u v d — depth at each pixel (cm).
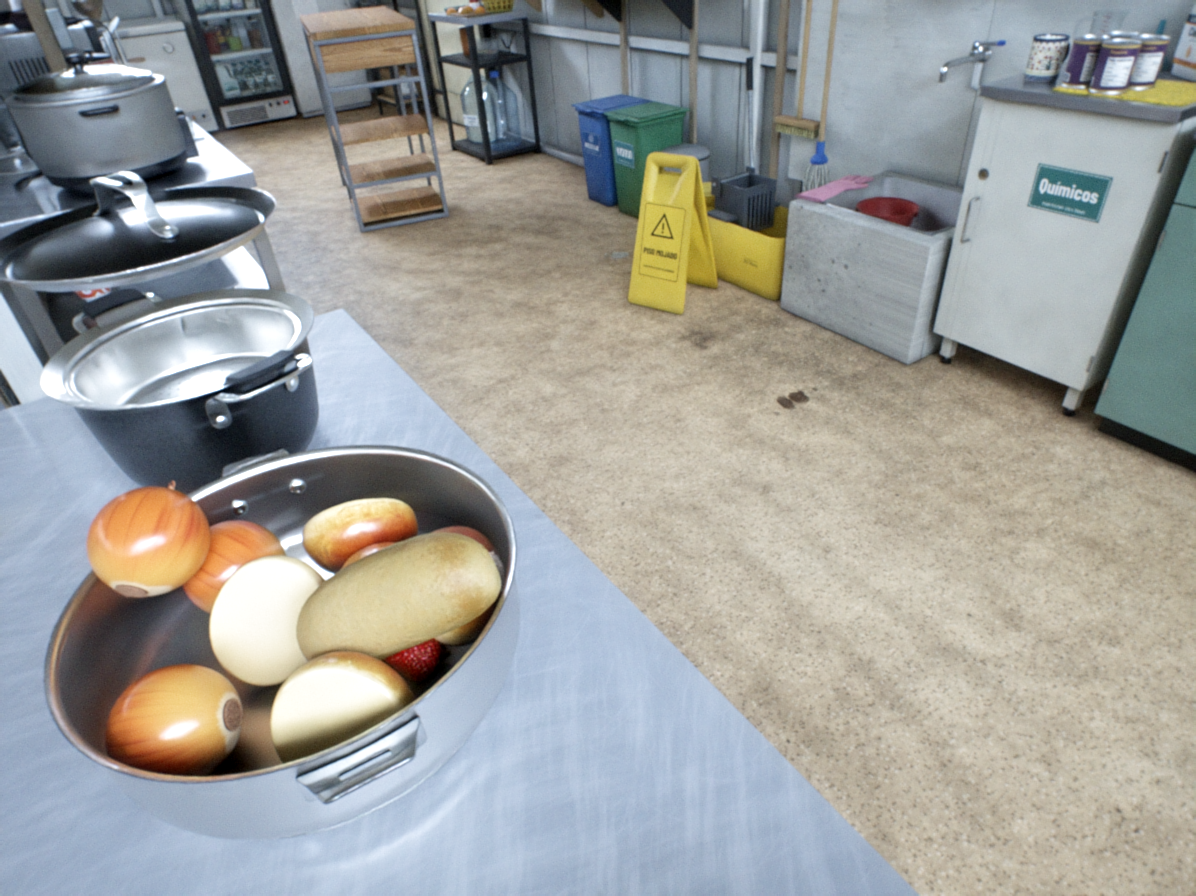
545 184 469.3
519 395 264.9
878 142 304.1
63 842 49.6
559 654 59.5
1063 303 216.7
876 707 154.7
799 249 285.7
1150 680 155.6
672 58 394.7
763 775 50.1
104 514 53.6
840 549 192.5
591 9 414.6
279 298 87.4
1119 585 176.7
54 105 173.7
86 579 55.8
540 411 255.4
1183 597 172.6
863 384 255.7
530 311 320.4
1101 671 158.1
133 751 46.9
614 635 60.6
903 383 254.5
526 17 482.6
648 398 257.6
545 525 72.1
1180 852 128.2
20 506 80.3
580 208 426.9
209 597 59.4
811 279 286.3
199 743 48.1
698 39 374.2
